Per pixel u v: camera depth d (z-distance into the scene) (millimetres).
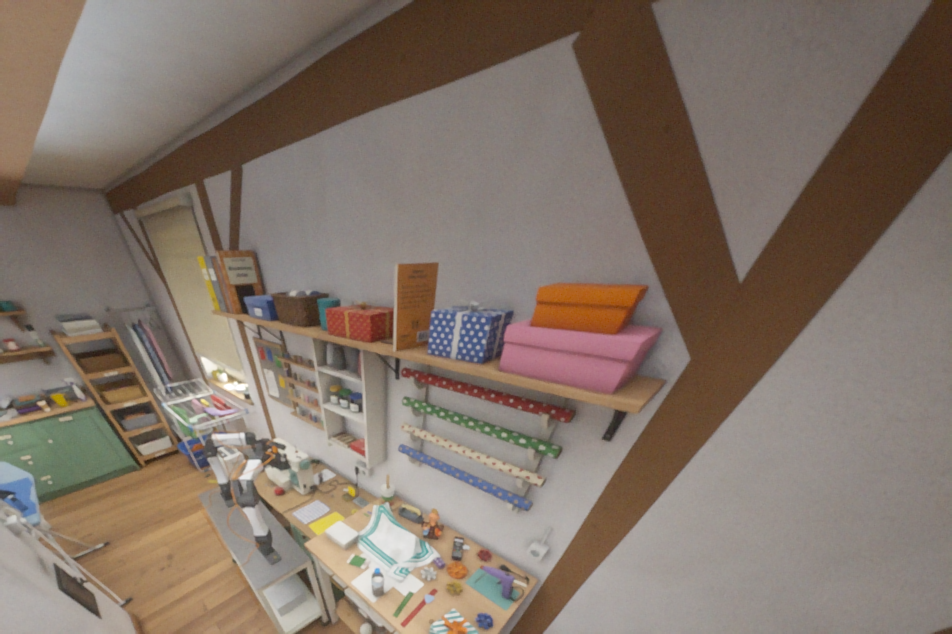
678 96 554
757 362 639
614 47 575
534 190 752
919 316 500
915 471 573
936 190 447
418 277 917
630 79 580
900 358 529
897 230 479
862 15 426
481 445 1238
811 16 448
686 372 721
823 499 669
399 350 1024
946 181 440
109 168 2154
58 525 2969
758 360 637
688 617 997
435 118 819
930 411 533
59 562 1649
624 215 669
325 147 1079
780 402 645
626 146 621
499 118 732
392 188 987
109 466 3474
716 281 625
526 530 1290
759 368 641
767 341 617
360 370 1374
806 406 624
